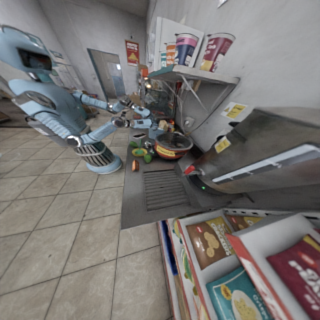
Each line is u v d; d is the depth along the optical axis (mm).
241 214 378
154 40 536
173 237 547
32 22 1810
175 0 835
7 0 1463
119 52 2789
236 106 404
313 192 239
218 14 448
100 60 4426
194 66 659
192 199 383
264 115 148
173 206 376
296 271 137
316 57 219
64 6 2052
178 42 327
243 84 372
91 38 2484
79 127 667
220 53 309
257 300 241
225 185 259
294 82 253
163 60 524
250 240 174
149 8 1869
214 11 468
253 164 173
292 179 153
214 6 465
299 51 241
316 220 212
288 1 250
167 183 478
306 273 136
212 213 437
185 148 494
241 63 372
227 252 310
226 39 280
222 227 369
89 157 938
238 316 221
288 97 265
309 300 121
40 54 378
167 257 664
